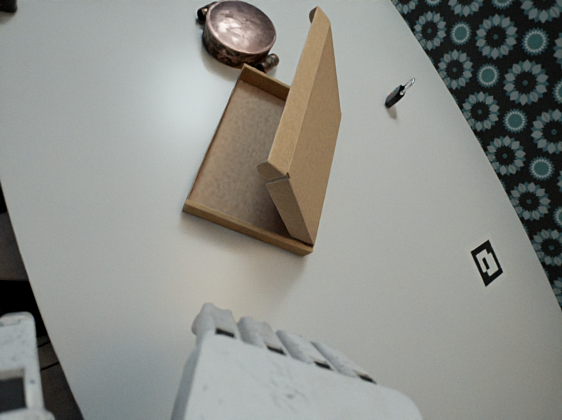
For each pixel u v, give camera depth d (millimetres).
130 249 344
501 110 601
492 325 517
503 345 514
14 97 340
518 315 551
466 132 654
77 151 352
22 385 70
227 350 93
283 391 88
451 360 462
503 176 641
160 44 437
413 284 476
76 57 383
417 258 494
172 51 440
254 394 83
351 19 622
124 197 358
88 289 316
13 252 635
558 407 528
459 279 517
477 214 585
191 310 350
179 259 361
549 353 558
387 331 435
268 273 396
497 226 600
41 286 300
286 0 566
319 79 330
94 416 283
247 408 78
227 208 400
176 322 340
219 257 379
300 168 299
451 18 614
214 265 374
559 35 471
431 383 437
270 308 384
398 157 546
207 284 365
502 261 575
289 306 393
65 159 344
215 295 364
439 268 506
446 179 579
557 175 551
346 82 555
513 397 490
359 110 545
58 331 294
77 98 369
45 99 354
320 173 384
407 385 421
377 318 435
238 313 368
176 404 83
